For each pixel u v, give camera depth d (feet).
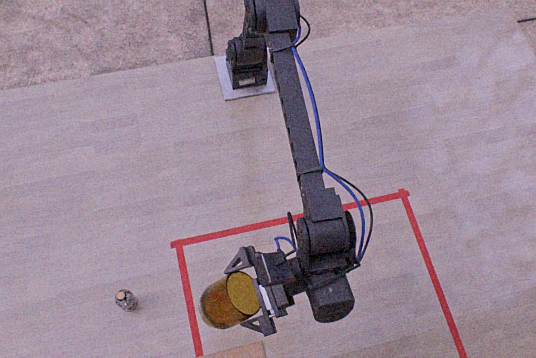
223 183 4.244
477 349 3.861
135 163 4.260
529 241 4.229
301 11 8.420
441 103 4.696
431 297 3.991
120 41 7.949
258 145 4.402
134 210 4.101
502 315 3.974
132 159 4.272
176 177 4.236
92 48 7.864
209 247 4.026
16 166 4.178
